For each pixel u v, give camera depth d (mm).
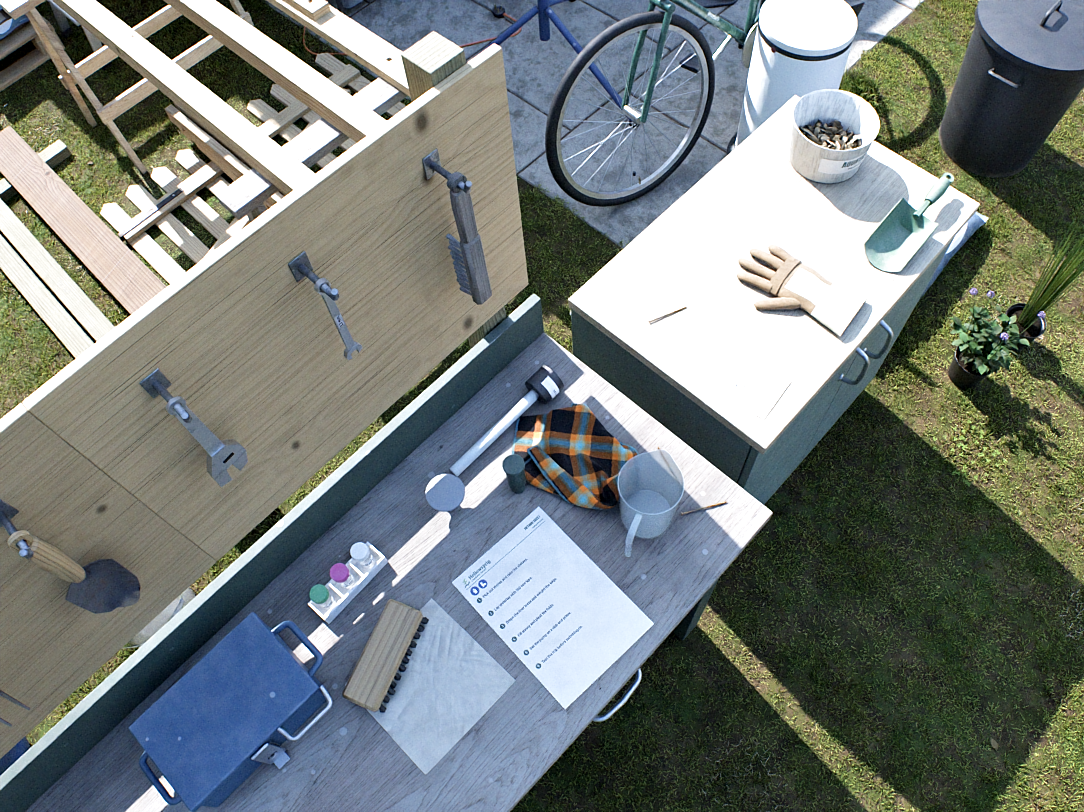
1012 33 2569
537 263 2921
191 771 1279
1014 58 2544
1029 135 2798
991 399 2599
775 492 2493
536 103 3285
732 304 1760
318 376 1262
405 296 1306
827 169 1851
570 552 1529
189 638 1427
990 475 2482
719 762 2154
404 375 1451
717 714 2211
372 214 1126
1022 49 2539
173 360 1012
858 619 2307
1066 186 2983
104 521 1091
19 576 1028
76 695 2304
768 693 2229
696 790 2126
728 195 1896
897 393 2623
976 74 2734
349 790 1357
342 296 1187
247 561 1424
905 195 1876
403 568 1530
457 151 1179
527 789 1348
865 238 1824
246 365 1121
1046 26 2566
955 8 3449
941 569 2358
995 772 2092
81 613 1170
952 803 2070
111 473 1047
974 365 2495
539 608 1484
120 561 1168
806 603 2336
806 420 1921
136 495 1110
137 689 1398
